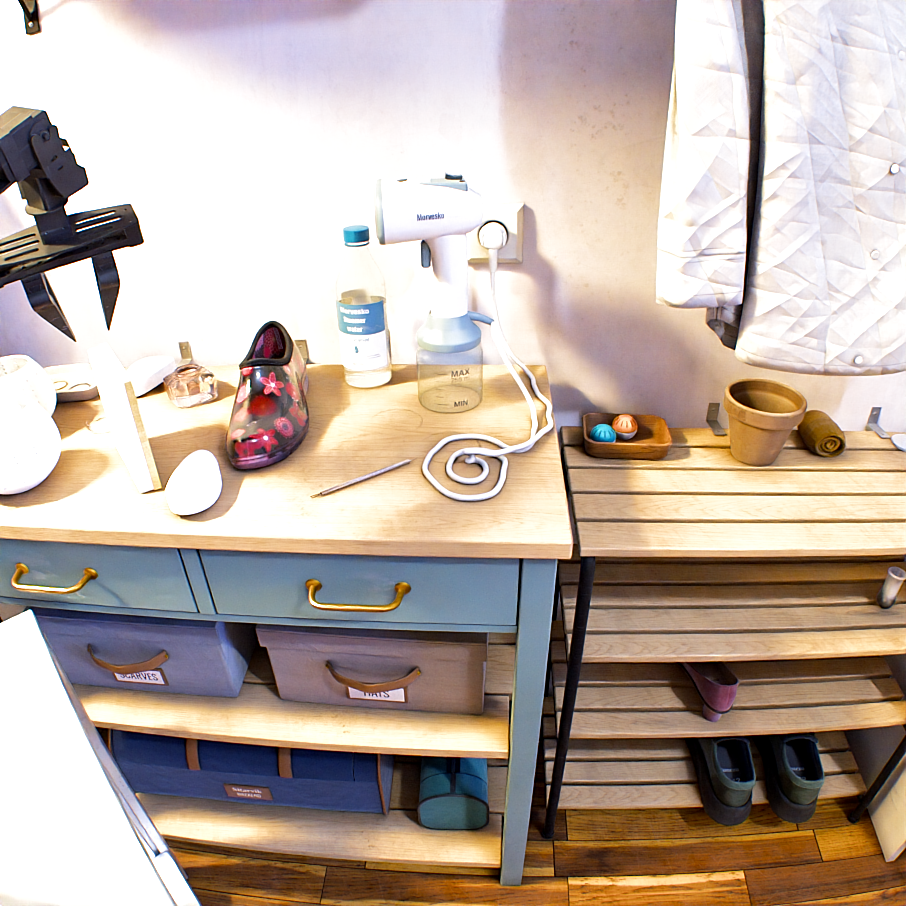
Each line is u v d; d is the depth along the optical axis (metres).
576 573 1.066
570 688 0.921
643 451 0.934
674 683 1.097
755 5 0.568
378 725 0.899
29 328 1.023
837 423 1.033
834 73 0.579
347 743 0.874
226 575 0.714
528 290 0.952
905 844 1.002
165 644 0.881
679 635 0.945
